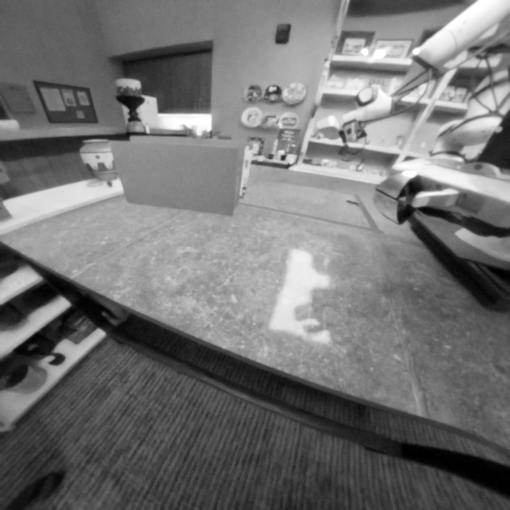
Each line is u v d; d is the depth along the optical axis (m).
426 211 0.750
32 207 0.515
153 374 0.769
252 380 0.779
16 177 0.695
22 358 0.710
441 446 0.568
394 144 1.429
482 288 0.297
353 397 0.174
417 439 0.587
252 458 0.547
